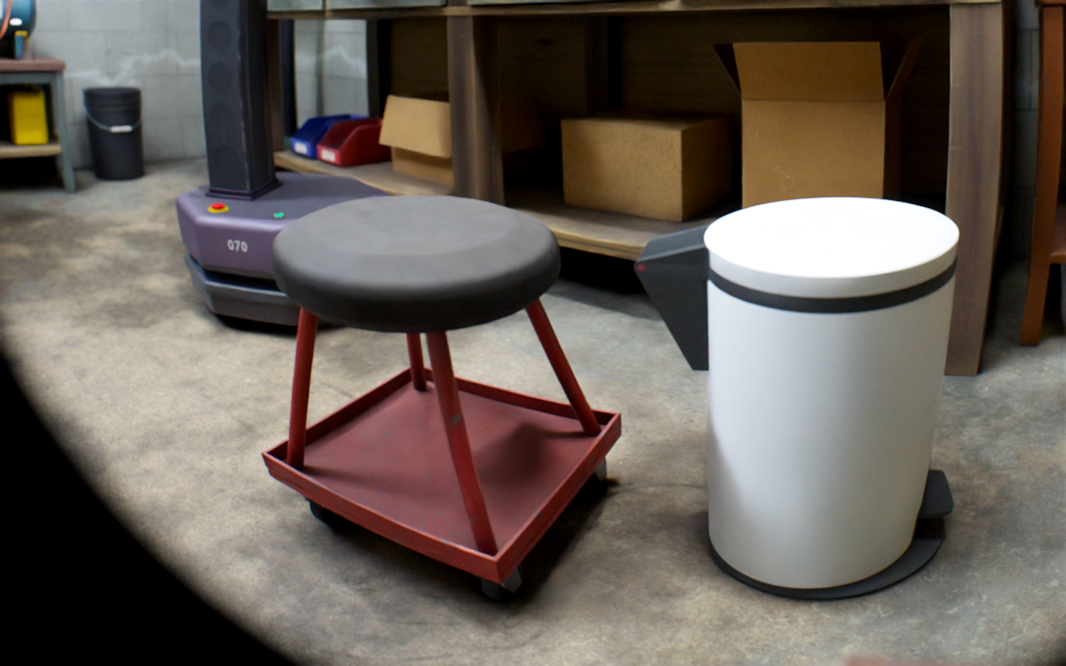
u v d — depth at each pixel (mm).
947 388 999
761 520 560
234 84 1269
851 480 537
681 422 965
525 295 612
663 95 2051
